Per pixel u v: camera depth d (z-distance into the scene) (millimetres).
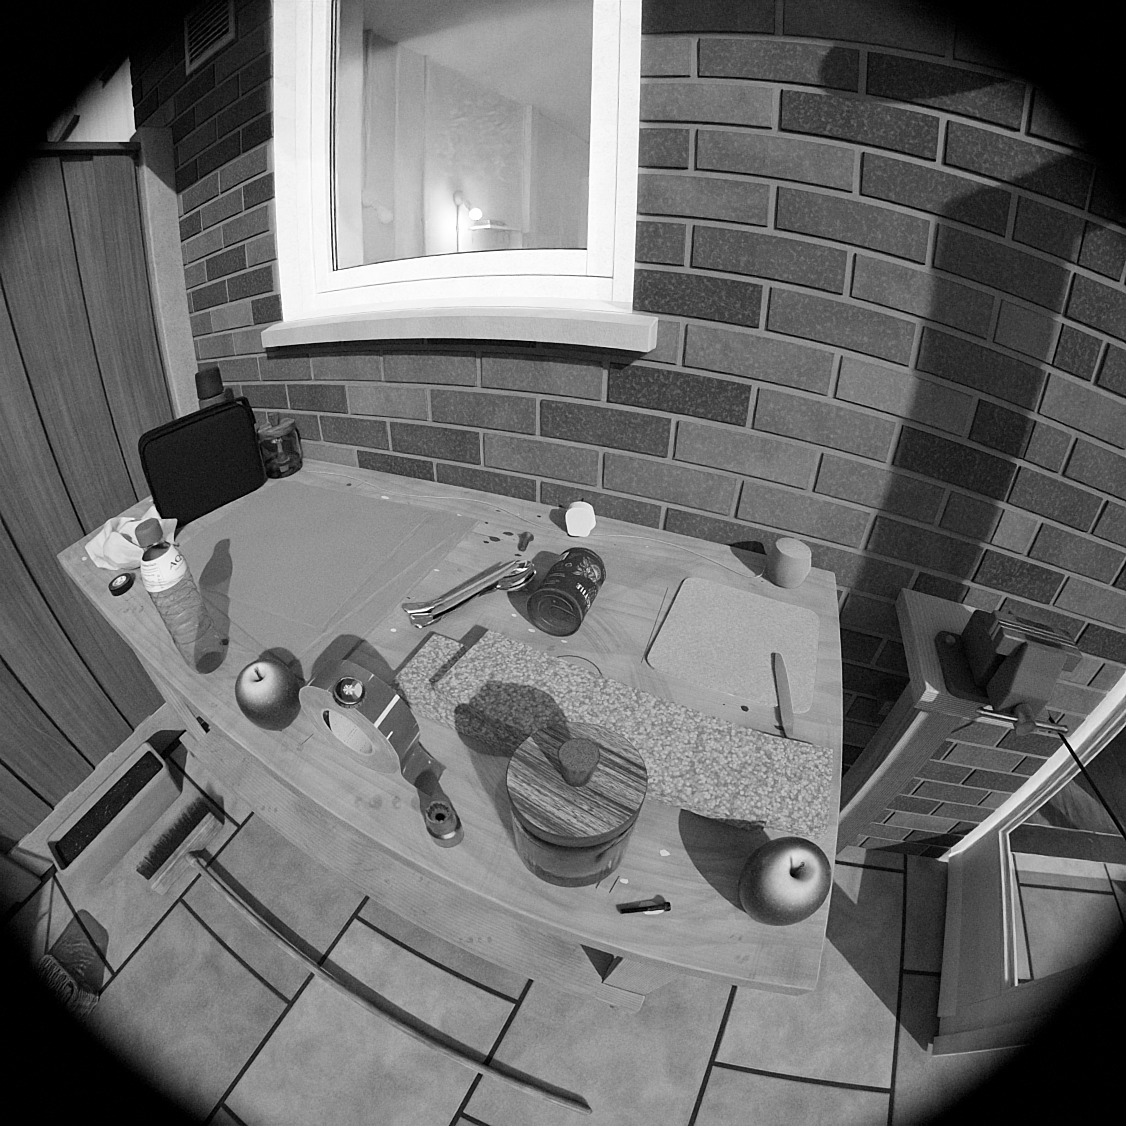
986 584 606
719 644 577
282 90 598
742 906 313
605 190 612
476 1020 734
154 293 892
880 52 303
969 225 380
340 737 411
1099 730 572
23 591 728
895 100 333
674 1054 664
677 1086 598
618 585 680
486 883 337
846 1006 692
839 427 612
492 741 453
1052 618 564
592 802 292
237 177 721
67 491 823
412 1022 711
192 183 768
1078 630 544
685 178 509
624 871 349
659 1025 727
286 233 803
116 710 1035
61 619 851
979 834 870
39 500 742
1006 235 360
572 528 777
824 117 385
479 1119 537
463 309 734
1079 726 609
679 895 328
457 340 777
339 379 921
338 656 538
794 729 469
